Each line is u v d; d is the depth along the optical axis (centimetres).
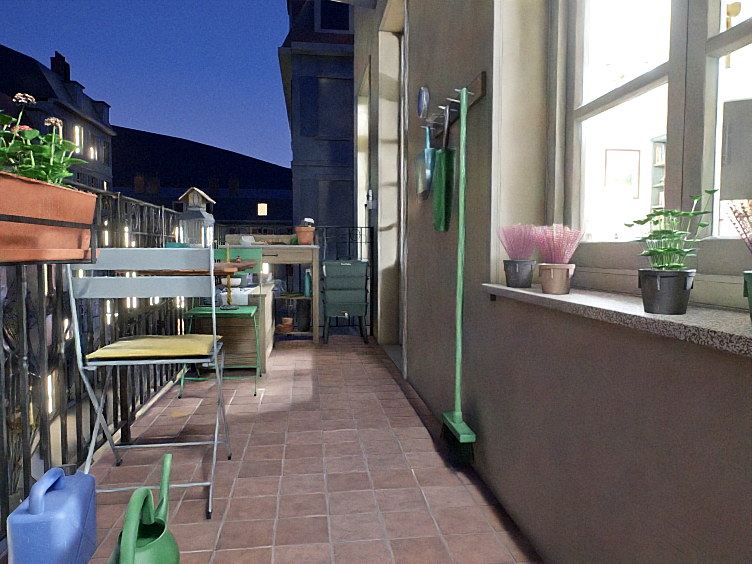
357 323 676.4
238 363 350.9
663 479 93.1
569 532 126.8
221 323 348.1
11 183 100.6
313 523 160.0
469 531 155.6
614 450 108.0
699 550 84.6
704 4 110.2
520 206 175.0
